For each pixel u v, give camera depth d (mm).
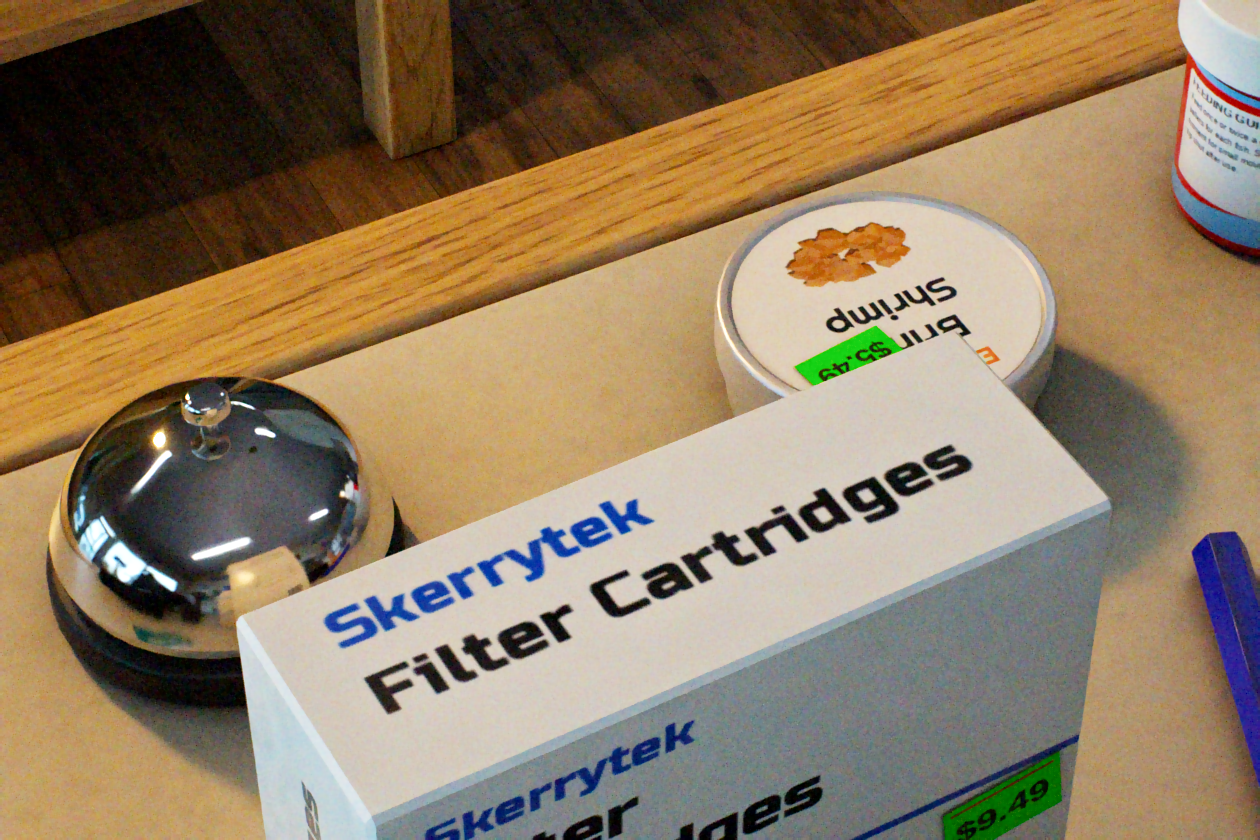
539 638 536
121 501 748
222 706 761
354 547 756
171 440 751
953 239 829
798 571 546
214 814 739
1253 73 821
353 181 2268
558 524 553
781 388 791
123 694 764
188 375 838
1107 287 859
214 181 2270
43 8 2085
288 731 534
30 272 2206
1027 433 568
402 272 865
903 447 566
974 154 897
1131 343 844
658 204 883
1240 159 845
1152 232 874
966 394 575
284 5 2408
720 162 895
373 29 2218
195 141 2300
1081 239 872
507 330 849
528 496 808
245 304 856
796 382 793
